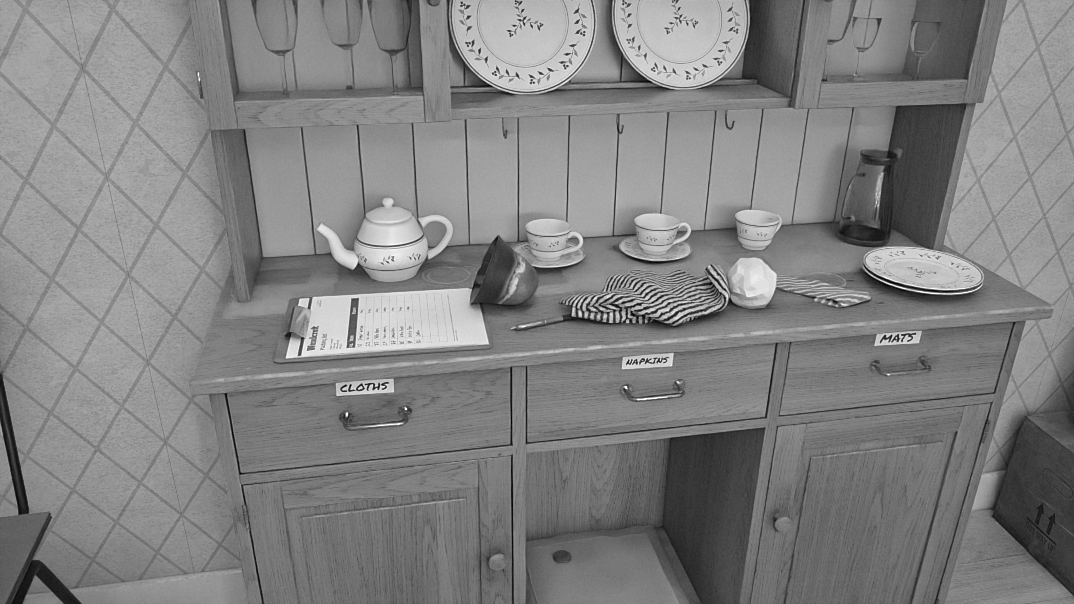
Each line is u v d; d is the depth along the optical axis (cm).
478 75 142.3
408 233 144.4
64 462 170.2
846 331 133.7
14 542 145.7
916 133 164.2
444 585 144.8
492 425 132.4
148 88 143.6
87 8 136.7
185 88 144.8
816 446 147.8
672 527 197.4
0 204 146.9
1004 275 197.5
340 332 127.8
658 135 162.1
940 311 137.9
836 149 171.0
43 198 147.8
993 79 175.0
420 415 129.0
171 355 165.0
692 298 136.7
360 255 144.8
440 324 130.6
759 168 169.4
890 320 134.9
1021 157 184.5
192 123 147.4
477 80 150.8
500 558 140.7
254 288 144.1
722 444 163.1
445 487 135.7
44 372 161.3
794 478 150.0
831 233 171.9
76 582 182.8
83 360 161.9
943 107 155.9
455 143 154.9
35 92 140.5
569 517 198.4
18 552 143.4
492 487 137.6
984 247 192.9
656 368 134.0
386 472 132.3
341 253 144.7
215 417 122.1
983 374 148.4
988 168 184.0
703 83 149.9
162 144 147.9
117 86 142.5
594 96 142.5
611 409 135.6
